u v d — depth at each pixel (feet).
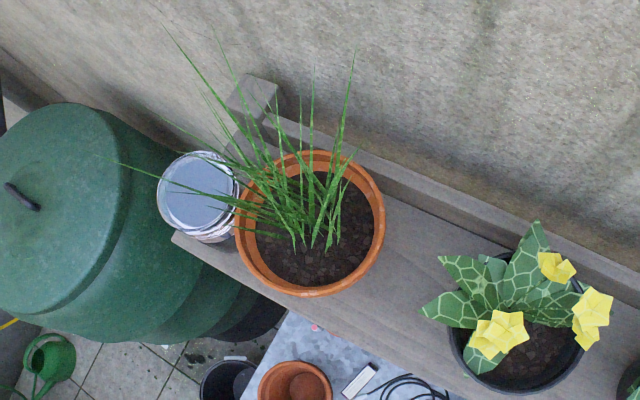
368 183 1.164
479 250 1.356
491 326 0.889
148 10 1.528
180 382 6.095
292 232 1.002
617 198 1.119
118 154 2.654
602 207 1.212
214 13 1.325
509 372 1.029
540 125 1.028
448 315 1.005
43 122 2.854
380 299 1.363
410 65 1.093
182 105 2.633
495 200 1.610
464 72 1.002
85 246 2.471
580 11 0.652
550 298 1.020
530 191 1.387
